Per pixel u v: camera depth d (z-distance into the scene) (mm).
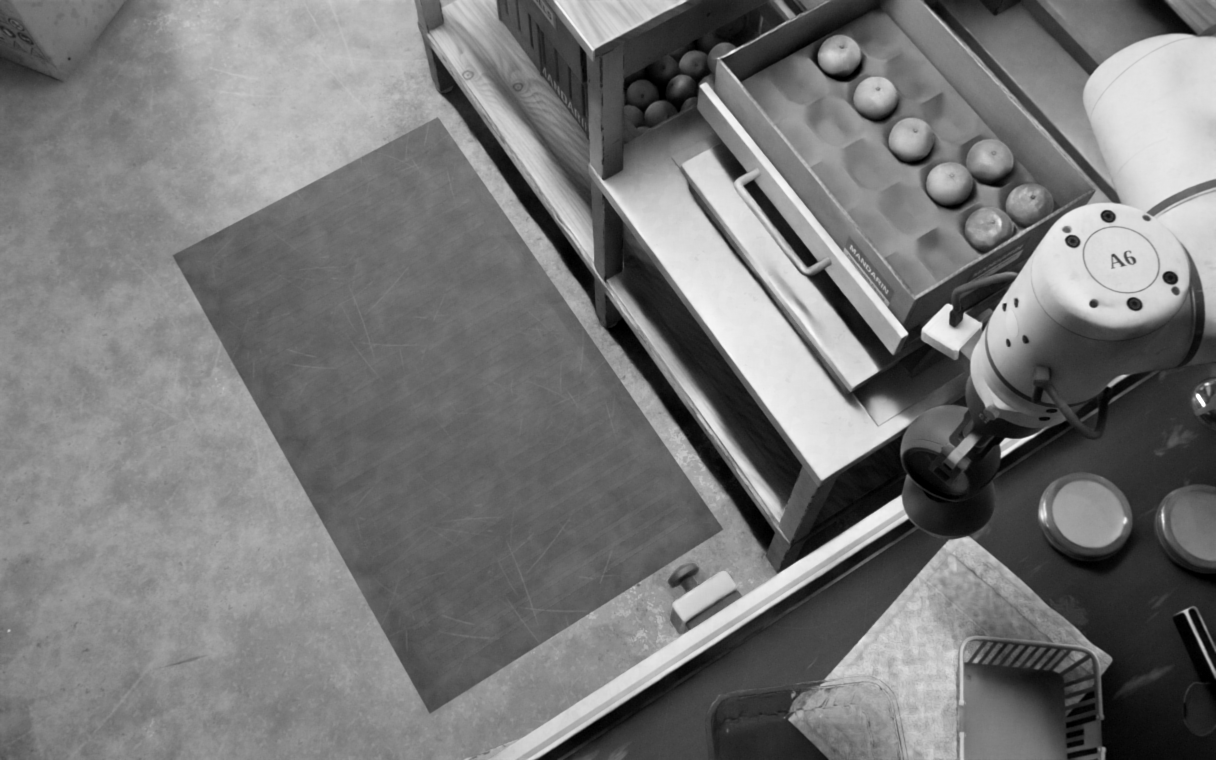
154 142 2583
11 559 2243
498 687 2142
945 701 1337
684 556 2226
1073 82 1963
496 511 2258
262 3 2717
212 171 2553
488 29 2424
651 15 1625
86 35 2649
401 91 2622
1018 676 1341
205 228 2501
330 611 2197
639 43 1728
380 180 2532
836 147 1683
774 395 1766
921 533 1412
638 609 2190
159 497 2284
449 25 2429
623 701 1312
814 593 1393
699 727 1334
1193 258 880
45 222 2513
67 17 2572
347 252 2468
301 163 2557
